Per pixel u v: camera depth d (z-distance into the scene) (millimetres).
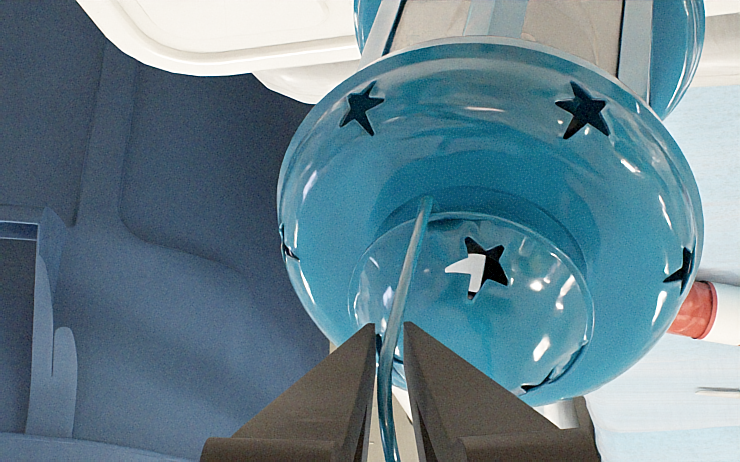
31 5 1694
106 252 1534
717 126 1257
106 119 1609
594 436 2188
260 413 251
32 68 1649
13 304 1489
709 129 1261
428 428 264
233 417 1529
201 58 702
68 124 1615
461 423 246
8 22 1686
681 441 1903
